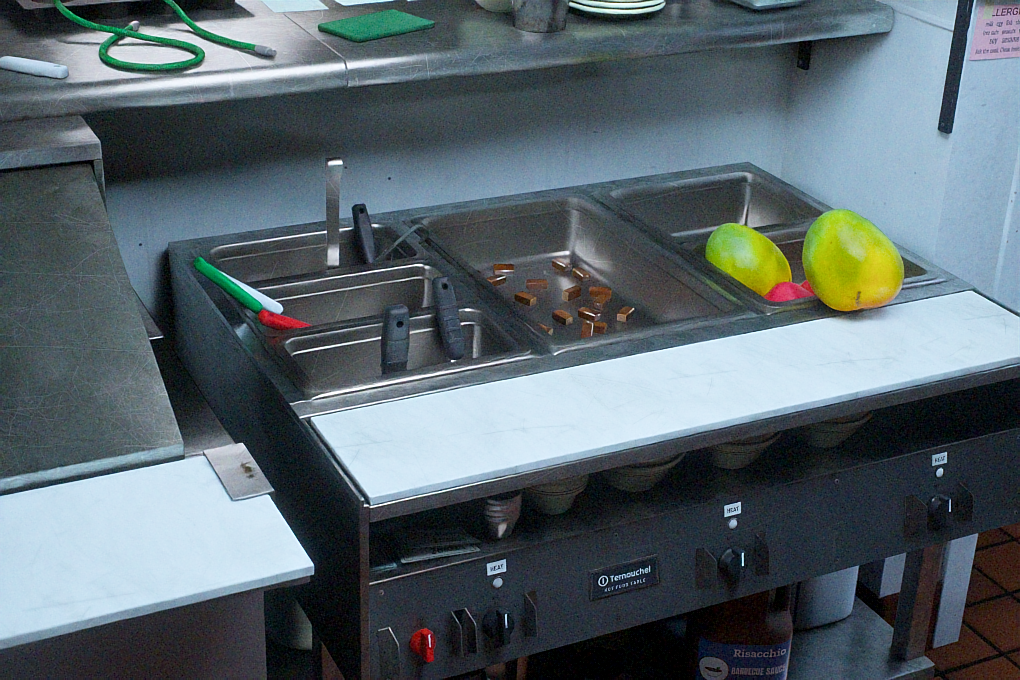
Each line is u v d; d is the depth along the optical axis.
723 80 2.816
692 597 2.109
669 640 2.640
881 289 2.226
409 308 2.396
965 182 2.569
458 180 2.658
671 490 2.103
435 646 1.949
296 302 2.309
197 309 2.343
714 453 2.130
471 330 2.248
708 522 2.092
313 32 2.317
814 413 2.049
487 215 2.607
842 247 2.227
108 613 1.490
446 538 1.944
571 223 2.678
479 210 2.597
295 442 1.983
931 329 2.251
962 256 2.636
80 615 1.484
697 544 2.093
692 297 2.377
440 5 2.491
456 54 2.264
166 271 2.490
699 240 2.505
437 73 2.257
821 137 2.828
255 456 2.176
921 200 2.612
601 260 2.613
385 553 1.936
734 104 2.848
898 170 2.652
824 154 2.829
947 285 2.394
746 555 2.134
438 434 1.926
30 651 1.678
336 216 2.301
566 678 2.558
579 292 2.534
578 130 2.723
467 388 2.039
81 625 1.482
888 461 2.207
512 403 2.005
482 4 2.457
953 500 2.278
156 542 1.599
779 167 2.954
